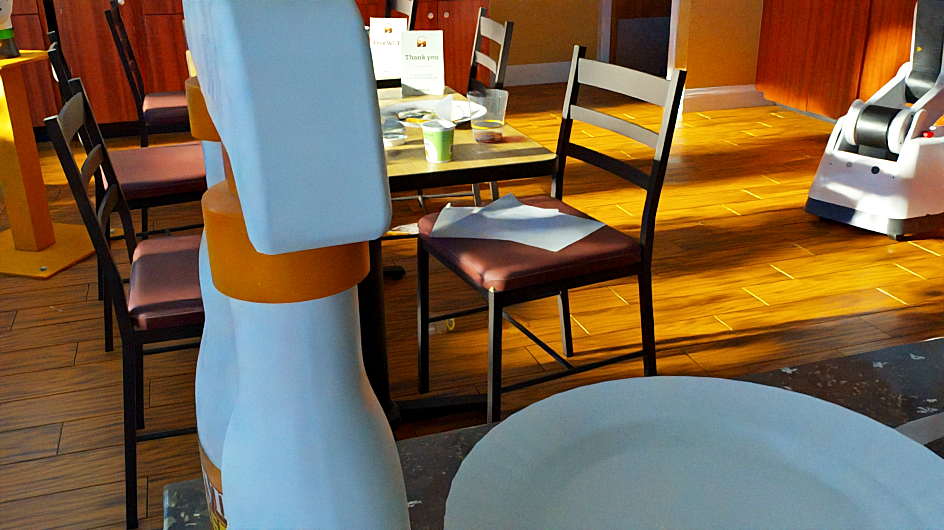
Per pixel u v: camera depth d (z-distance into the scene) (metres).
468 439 0.500
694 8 5.042
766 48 5.188
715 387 0.458
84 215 1.556
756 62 5.293
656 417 0.444
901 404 0.527
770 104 5.413
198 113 0.292
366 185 0.147
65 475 1.974
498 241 1.942
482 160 1.596
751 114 5.193
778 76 5.087
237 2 0.143
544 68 6.121
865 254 3.134
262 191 0.141
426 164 1.577
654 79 1.906
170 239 1.984
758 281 2.926
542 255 1.864
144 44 4.691
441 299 2.828
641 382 0.463
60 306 2.816
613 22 6.049
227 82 0.143
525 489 0.394
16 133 3.081
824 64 4.707
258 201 0.142
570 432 0.430
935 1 3.203
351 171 0.146
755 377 0.560
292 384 0.183
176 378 2.376
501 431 0.422
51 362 2.469
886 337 2.541
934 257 3.099
